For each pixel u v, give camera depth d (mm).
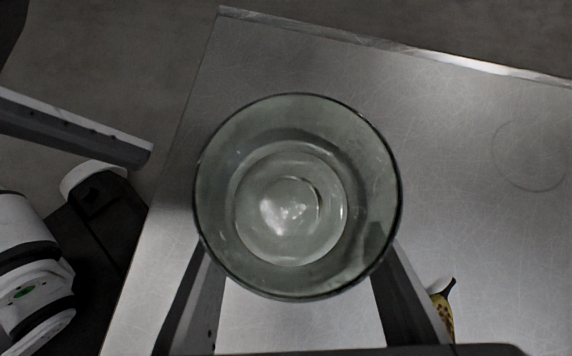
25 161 1158
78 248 918
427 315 85
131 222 920
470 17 1381
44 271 511
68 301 767
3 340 752
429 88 373
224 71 372
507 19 1383
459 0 1404
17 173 1145
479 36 1356
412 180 342
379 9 1380
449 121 362
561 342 303
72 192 918
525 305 311
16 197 535
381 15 1372
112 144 111
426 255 321
